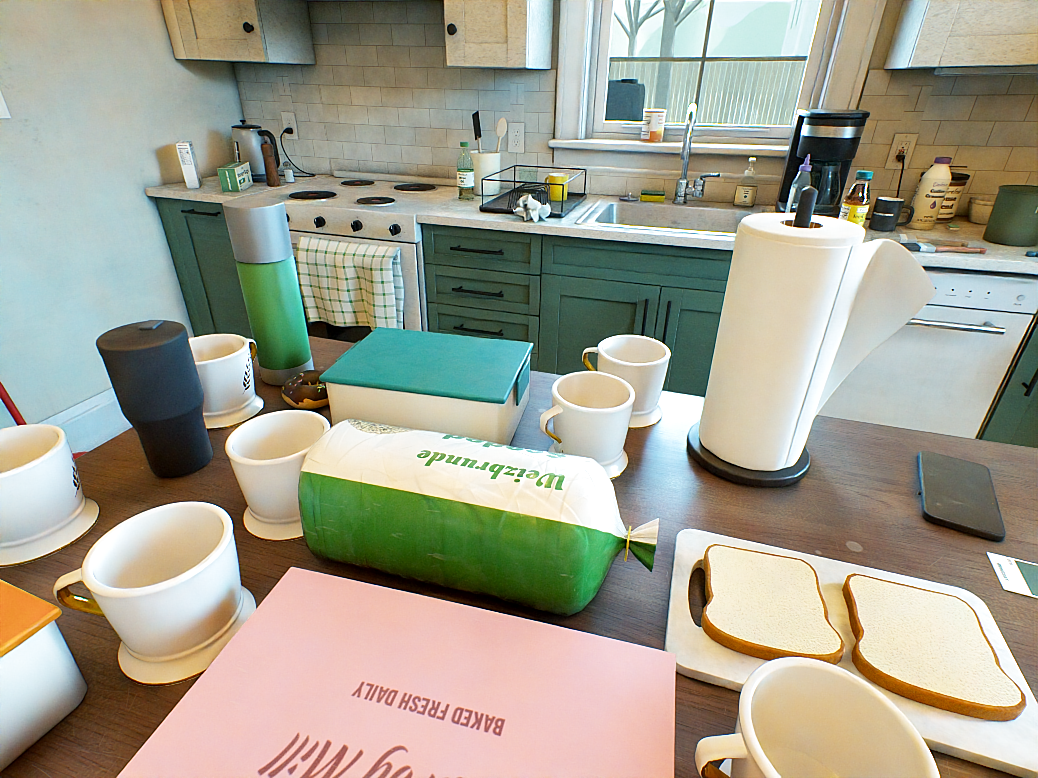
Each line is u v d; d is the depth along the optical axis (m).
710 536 0.601
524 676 0.394
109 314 2.304
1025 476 0.724
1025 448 0.779
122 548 0.480
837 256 0.573
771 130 2.235
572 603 0.494
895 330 0.670
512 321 2.158
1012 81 1.909
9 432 0.603
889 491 0.691
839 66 2.016
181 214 2.404
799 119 1.968
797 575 0.539
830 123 1.807
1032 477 0.722
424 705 0.375
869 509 0.662
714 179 2.286
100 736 0.428
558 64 2.264
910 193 2.118
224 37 2.312
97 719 0.439
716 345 0.694
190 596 0.440
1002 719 0.436
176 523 0.505
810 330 0.610
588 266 1.982
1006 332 1.699
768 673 0.368
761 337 0.627
